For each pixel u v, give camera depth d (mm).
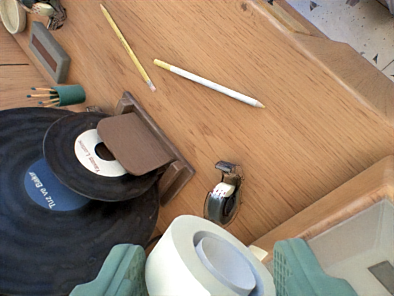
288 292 77
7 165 353
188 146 444
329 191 327
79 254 330
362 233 217
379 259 215
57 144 377
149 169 412
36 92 628
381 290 221
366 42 886
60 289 297
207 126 409
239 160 392
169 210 521
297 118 325
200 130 419
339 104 294
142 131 459
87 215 366
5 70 623
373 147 286
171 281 88
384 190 203
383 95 475
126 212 399
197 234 116
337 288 73
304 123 322
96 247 345
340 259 234
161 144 463
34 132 405
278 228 349
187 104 420
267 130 353
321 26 949
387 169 232
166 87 436
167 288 89
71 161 371
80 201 373
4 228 307
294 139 334
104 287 79
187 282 85
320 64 294
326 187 328
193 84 402
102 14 477
